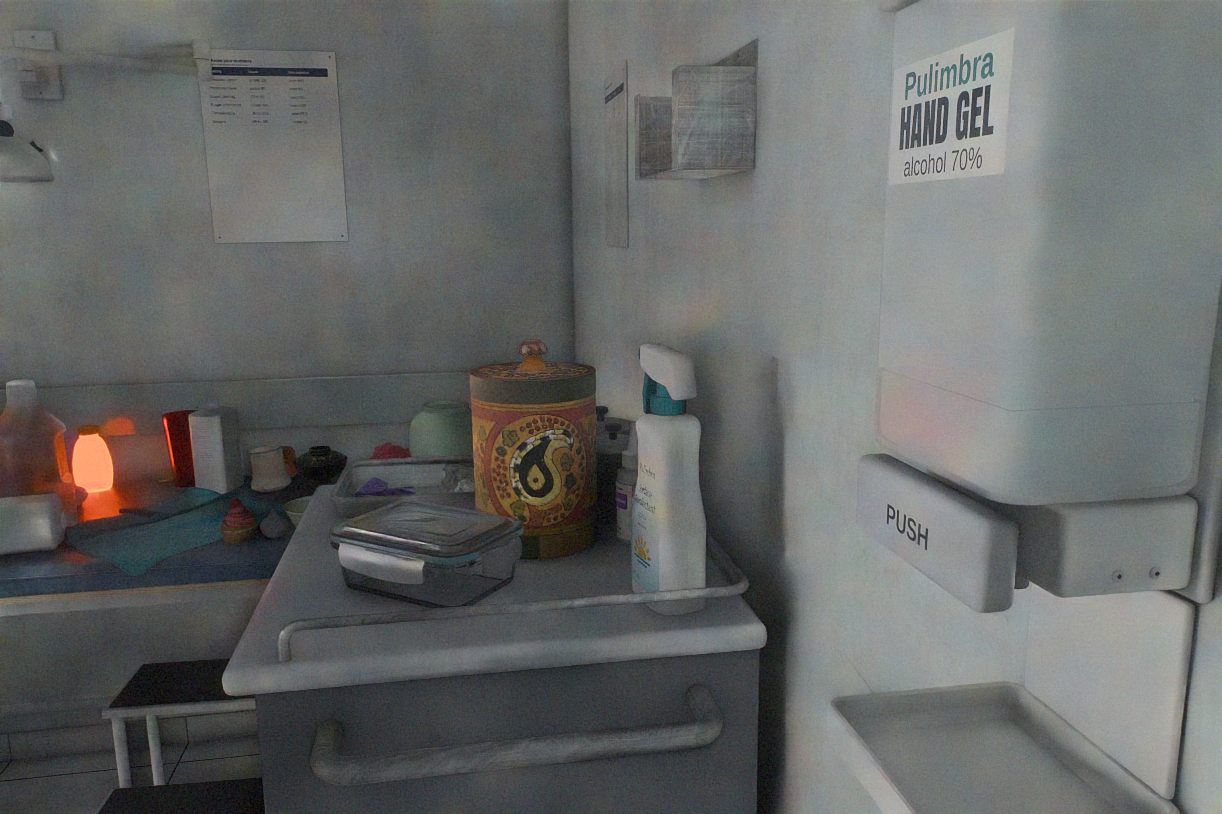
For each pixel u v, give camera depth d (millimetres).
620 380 1676
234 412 2046
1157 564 368
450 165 2164
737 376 982
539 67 2153
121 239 2081
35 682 2242
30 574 1586
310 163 2110
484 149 2169
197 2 2014
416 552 843
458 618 846
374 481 1200
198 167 2078
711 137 882
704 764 865
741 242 948
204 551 1661
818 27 733
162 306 2122
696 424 835
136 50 1859
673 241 1235
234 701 1855
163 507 1926
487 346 2260
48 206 2045
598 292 1881
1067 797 428
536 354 1000
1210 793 380
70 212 2054
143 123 2043
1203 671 380
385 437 2263
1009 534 352
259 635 817
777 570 885
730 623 827
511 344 2269
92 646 2247
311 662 766
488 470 991
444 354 2247
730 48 956
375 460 1289
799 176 785
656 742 769
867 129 656
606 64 1673
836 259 718
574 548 1005
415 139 2140
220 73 2044
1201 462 366
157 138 2053
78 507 1943
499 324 2254
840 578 738
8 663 2223
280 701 787
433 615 779
